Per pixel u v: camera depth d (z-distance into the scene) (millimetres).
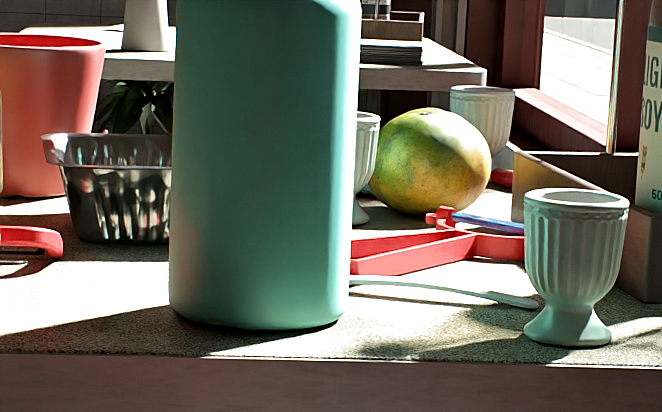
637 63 2607
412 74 2251
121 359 768
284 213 804
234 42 792
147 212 1004
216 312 813
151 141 1123
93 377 768
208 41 798
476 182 1134
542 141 3106
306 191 806
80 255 975
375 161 1140
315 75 799
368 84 2249
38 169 1142
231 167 801
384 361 779
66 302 860
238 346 789
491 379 783
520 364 785
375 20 2471
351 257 983
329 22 799
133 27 2316
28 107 1126
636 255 926
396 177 1126
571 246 804
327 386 778
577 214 801
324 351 787
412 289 926
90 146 1115
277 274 807
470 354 794
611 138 1146
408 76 2251
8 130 1129
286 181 801
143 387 771
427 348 801
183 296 824
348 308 875
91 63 1145
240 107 796
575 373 786
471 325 850
